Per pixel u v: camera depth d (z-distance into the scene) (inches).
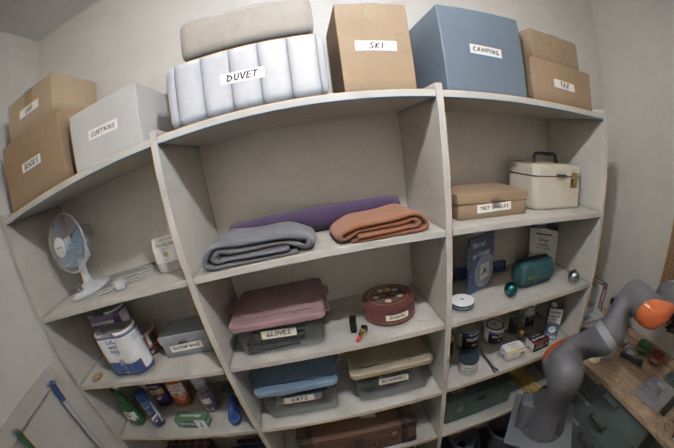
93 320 36.51
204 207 36.85
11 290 21.55
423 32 27.53
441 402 46.84
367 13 22.86
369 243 32.74
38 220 26.82
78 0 14.72
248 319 36.79
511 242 52.70
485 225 34.40
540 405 40.66
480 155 44.35
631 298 30.51
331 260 47.58
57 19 15.10
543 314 58.69
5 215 19.41
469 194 35.40
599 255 58.58
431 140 31.31
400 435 50.10
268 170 39.71
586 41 35.59
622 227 49.35
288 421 43.45
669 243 36.53
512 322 54.40
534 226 48.46
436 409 50.19
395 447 50.81
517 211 37.89
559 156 43.34
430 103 28.63
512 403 54.90
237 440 58.18
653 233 40.81
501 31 24.61
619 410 39.11
